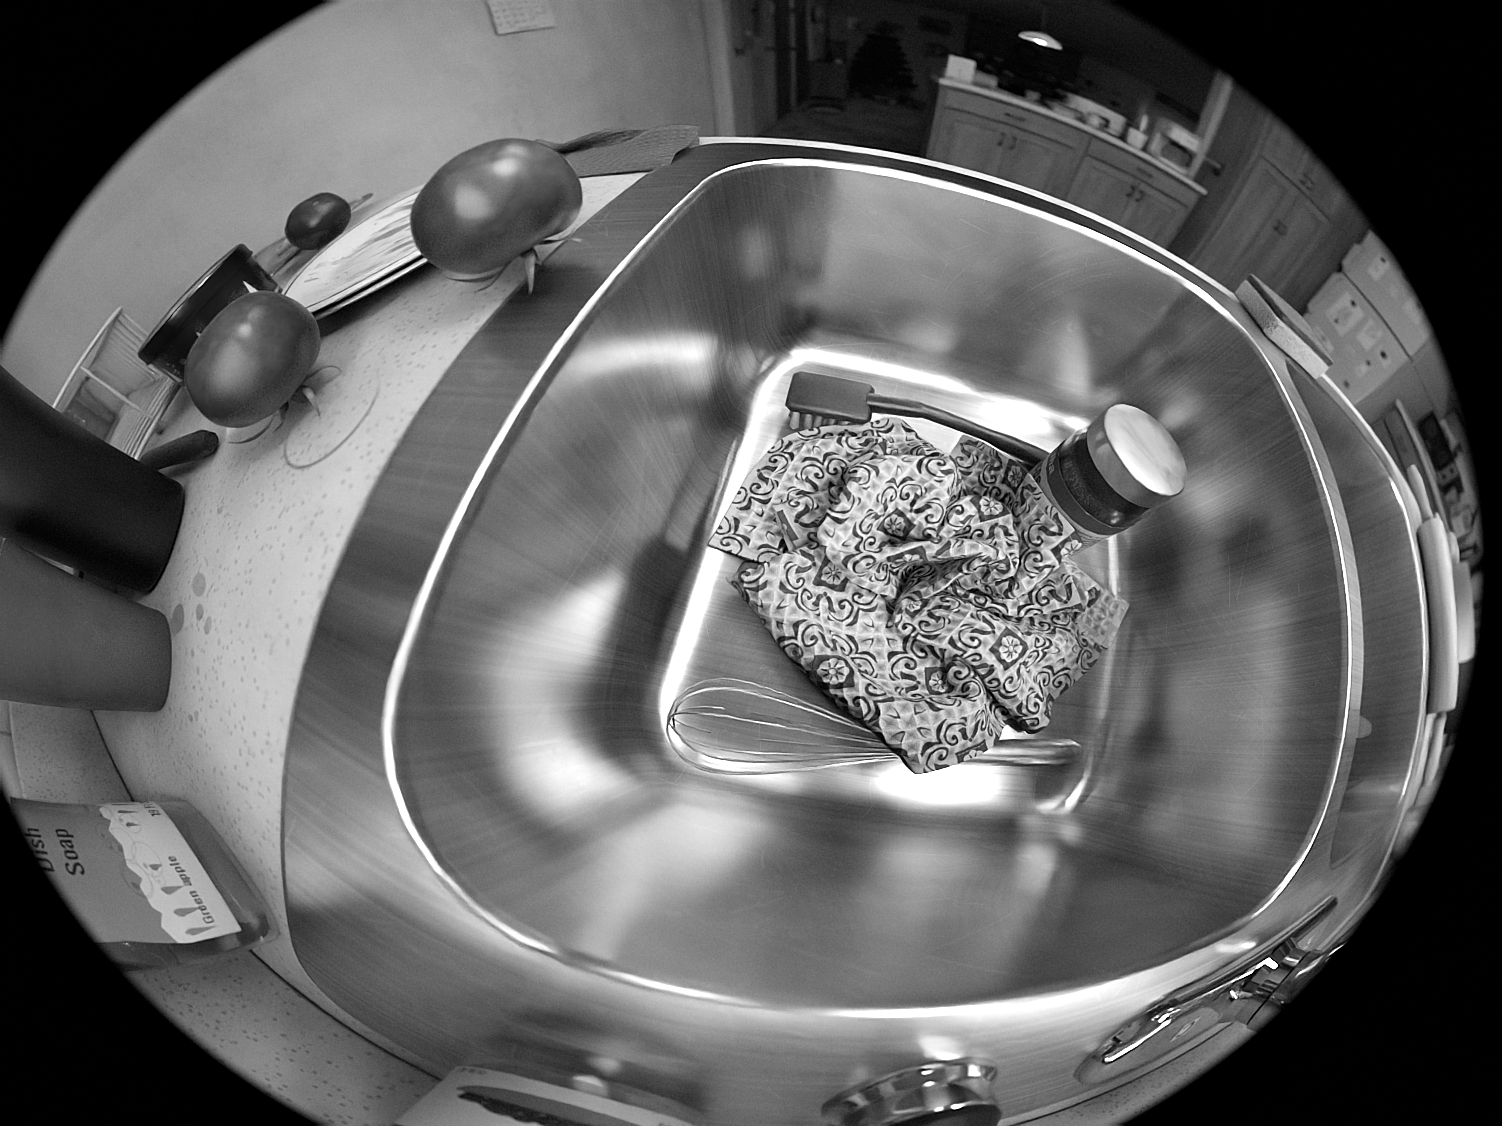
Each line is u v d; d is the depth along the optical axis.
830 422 0.309
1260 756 0.100
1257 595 0.137
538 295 0.131
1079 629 0.256
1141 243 0.149
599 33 0.469
